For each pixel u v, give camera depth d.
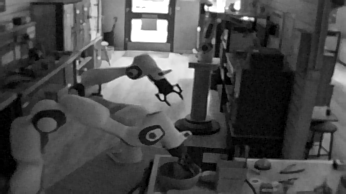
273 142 3.587
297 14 3.321
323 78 3.030
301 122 3.138
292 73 3.429
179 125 4.370
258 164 1.980
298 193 1.732
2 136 2.964
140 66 2.081
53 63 3.882
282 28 3.846
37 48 4.100
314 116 3.208
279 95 3.412
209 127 4.342
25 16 3.925
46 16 4.448
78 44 5.183
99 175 2.183
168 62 7.504
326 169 1.994
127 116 2.192
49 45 4.590
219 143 4.042
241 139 3.590
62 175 3.275
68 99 1.446
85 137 4.061
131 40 8.356
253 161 2.077
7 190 2.959
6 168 3.087
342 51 7.982
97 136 4.099
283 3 3.868
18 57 3.783
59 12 4.408
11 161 3.055
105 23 8.218
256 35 3.827
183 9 8.019
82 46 5.398
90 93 2.343
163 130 1.615
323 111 3.337
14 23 3.843
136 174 2.215
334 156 3.788
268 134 3.569
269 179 1.890
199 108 4.262
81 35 5.291
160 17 8.123
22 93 2.952
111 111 2.298
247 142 3.599
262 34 5.021
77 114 1.452
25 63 3.889
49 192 1.977
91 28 5.783
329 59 2.964
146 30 8.222
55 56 4.230
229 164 1.795
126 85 5.934
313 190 1.787
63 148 3.784
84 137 4.060
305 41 2.924
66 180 2.108
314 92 3.029
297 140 3.206
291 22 3.504
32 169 1.529
